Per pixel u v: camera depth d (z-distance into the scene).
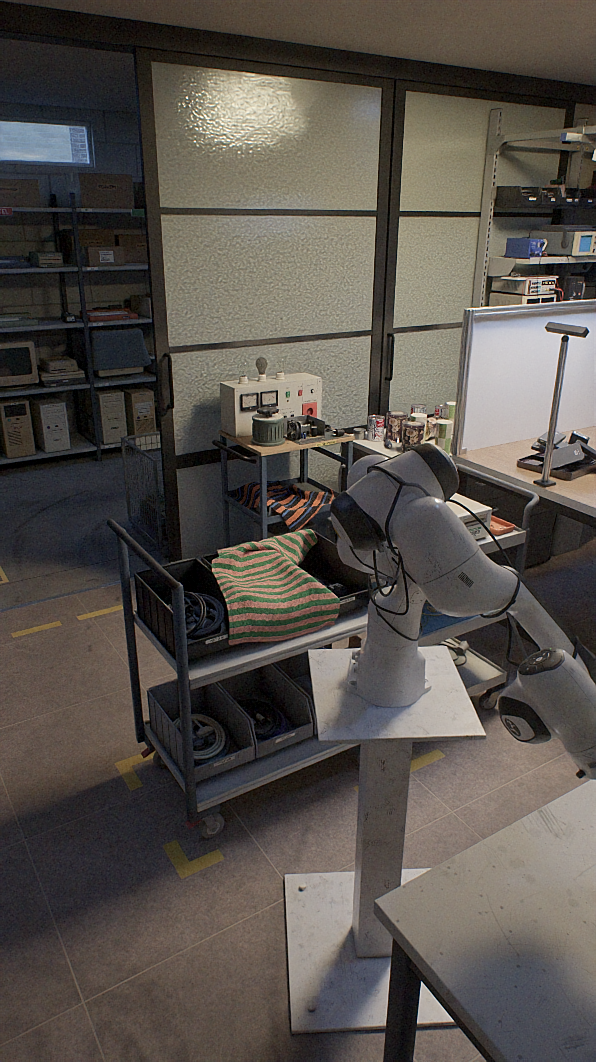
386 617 1.518
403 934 1.032
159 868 2.182
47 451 5.532
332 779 2.533
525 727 1.092
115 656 3.225
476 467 3.067
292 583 2.246
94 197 5.121
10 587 3.810
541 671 1.038
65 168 5.409
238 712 2.344
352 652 1.675
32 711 2.864
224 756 2.253
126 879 2.145
